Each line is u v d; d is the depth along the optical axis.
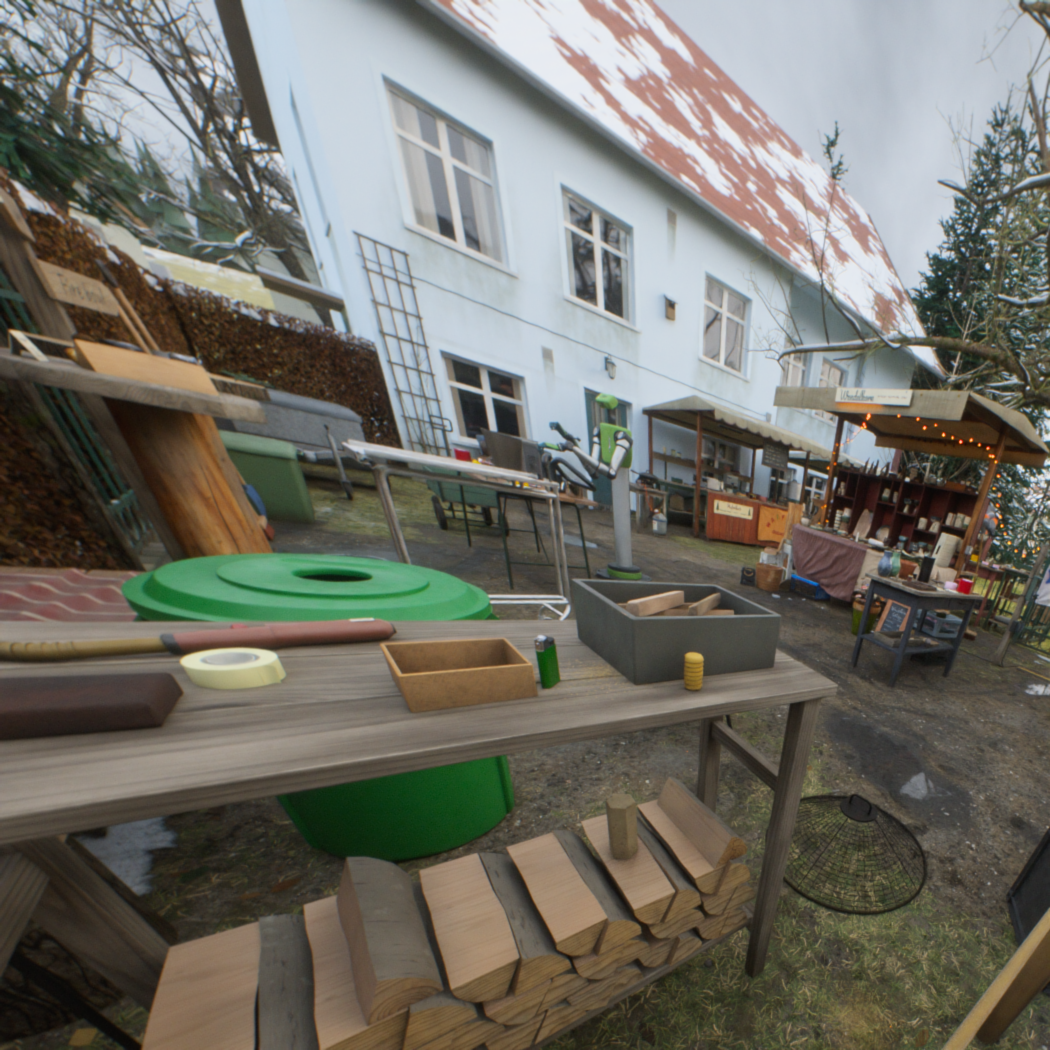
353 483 5.846
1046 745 3.099
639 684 0.571
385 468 1.896
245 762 0.322
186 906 1.020
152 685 0.340
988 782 2.424
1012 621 4.498
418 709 0.418
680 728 2.204
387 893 0.618
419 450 7.040
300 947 0.600
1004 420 3.813
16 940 0.407
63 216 3.091
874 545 5.302
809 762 2.192
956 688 3.802
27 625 0.404
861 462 10.231
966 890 1.639
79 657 0.374
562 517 7.223
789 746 0.783
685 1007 1.063
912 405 3.708
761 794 1.876
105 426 2.008
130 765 0.298
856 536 5.808
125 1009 0.843
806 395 4.475
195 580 0.859
